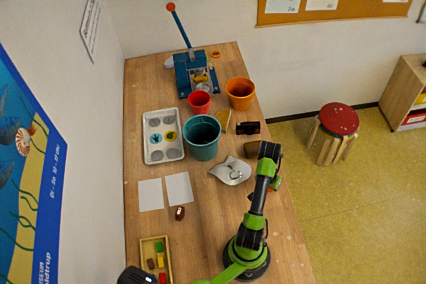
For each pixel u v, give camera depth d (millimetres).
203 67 1608
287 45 1983
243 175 1317
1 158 482
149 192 1325
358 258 1953
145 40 1773
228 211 1260
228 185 1328
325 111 2159
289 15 1776
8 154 506
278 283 1084
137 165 1407
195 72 1597
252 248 888
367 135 2526
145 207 1285
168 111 1556
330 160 2408
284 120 2642
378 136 2515
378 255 1951
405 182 2251
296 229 1199
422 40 2095
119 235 1152
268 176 904
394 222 2075
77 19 1026
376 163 2366
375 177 2296
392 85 2391
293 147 2496
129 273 690
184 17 1694
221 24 1775
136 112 1590
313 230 2094
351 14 1821
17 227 493
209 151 1330
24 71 617
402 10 1830
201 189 1323
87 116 1022
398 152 2412
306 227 2110
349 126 2074
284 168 2390
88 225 861
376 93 2551
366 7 1786
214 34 1826
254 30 1847
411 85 2145
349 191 2244
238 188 1317
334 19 1836
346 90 2456
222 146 1443
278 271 1110
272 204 1267
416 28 1989
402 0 1760
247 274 1059
